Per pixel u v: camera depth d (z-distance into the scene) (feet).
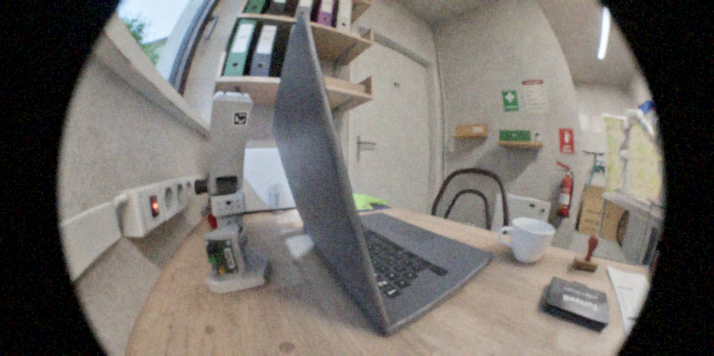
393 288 0.574
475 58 3.953
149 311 0.201
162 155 0.598
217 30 1.261
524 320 0.319
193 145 1.142
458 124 5.059
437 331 0.405
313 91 0.236
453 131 5.259
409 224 1.286
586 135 3.926
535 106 2.825
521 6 1.718
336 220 0.360
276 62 2.564
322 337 0.402
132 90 0.197
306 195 0.598
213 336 0.285
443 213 5.880
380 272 0.684
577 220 4.859
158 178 0.562
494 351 0.261
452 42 4.432
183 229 0.861
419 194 5.598
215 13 1.104
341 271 0.557
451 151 5.427
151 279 0.337
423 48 4.697
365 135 4.202
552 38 1.507
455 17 3.910
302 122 0.341
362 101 2.840
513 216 3.582
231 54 1.443
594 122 3.172
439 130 5.367
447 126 5.424
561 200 2.359
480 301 0.494
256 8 1.376
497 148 4.069
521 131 2.904
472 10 3.241
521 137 2.932
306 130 0.333
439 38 4.805
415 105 5.066
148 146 0.434
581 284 0.262
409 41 4.310
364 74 3.947
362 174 4.293
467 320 0.420
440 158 5.533
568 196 2.165
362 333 0.426
